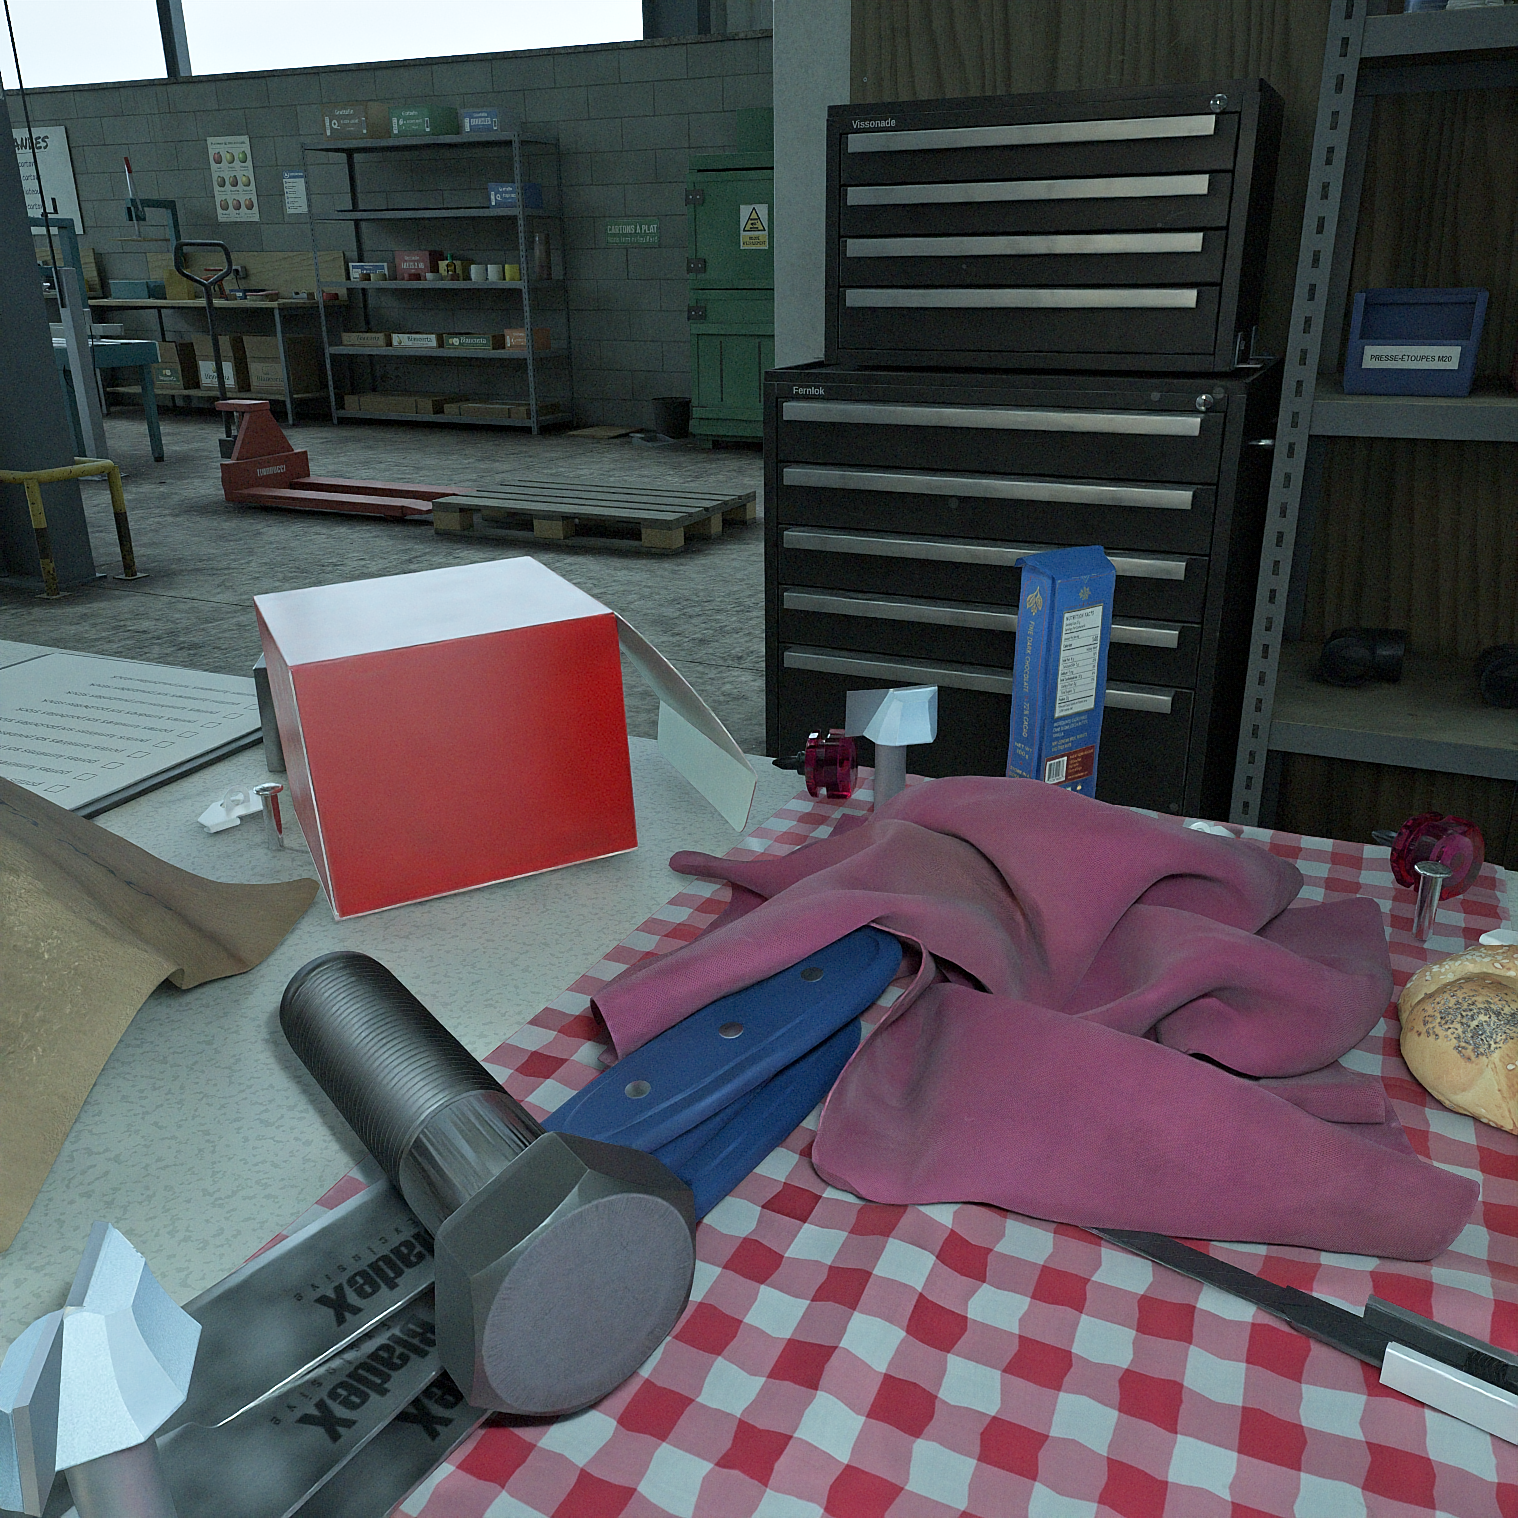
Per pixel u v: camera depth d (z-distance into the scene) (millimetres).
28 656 822
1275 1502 257
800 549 2055
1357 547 2165
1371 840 2301
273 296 9795
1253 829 551
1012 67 2159
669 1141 323
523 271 8965
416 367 10243
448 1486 262
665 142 8850
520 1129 275
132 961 357
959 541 1935
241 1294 281
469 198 9595
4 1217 321
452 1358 246
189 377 10587
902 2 2198
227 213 10531
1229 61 2030
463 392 10134
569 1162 246
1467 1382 270
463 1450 270
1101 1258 317
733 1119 342
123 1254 216
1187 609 1837
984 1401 278
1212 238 1808
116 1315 205
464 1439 259
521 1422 276
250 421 6647
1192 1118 318
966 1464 264
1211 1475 263
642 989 339
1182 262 1833
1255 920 391
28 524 5072
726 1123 336
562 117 9102
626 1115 315
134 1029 420
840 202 2010
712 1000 345
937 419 1867
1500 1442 268
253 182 10335
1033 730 524
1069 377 1810
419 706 473
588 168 9138
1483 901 491
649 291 9231
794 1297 306
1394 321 1909
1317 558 2196
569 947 467
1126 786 1954
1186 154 1790
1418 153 1967
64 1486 245
